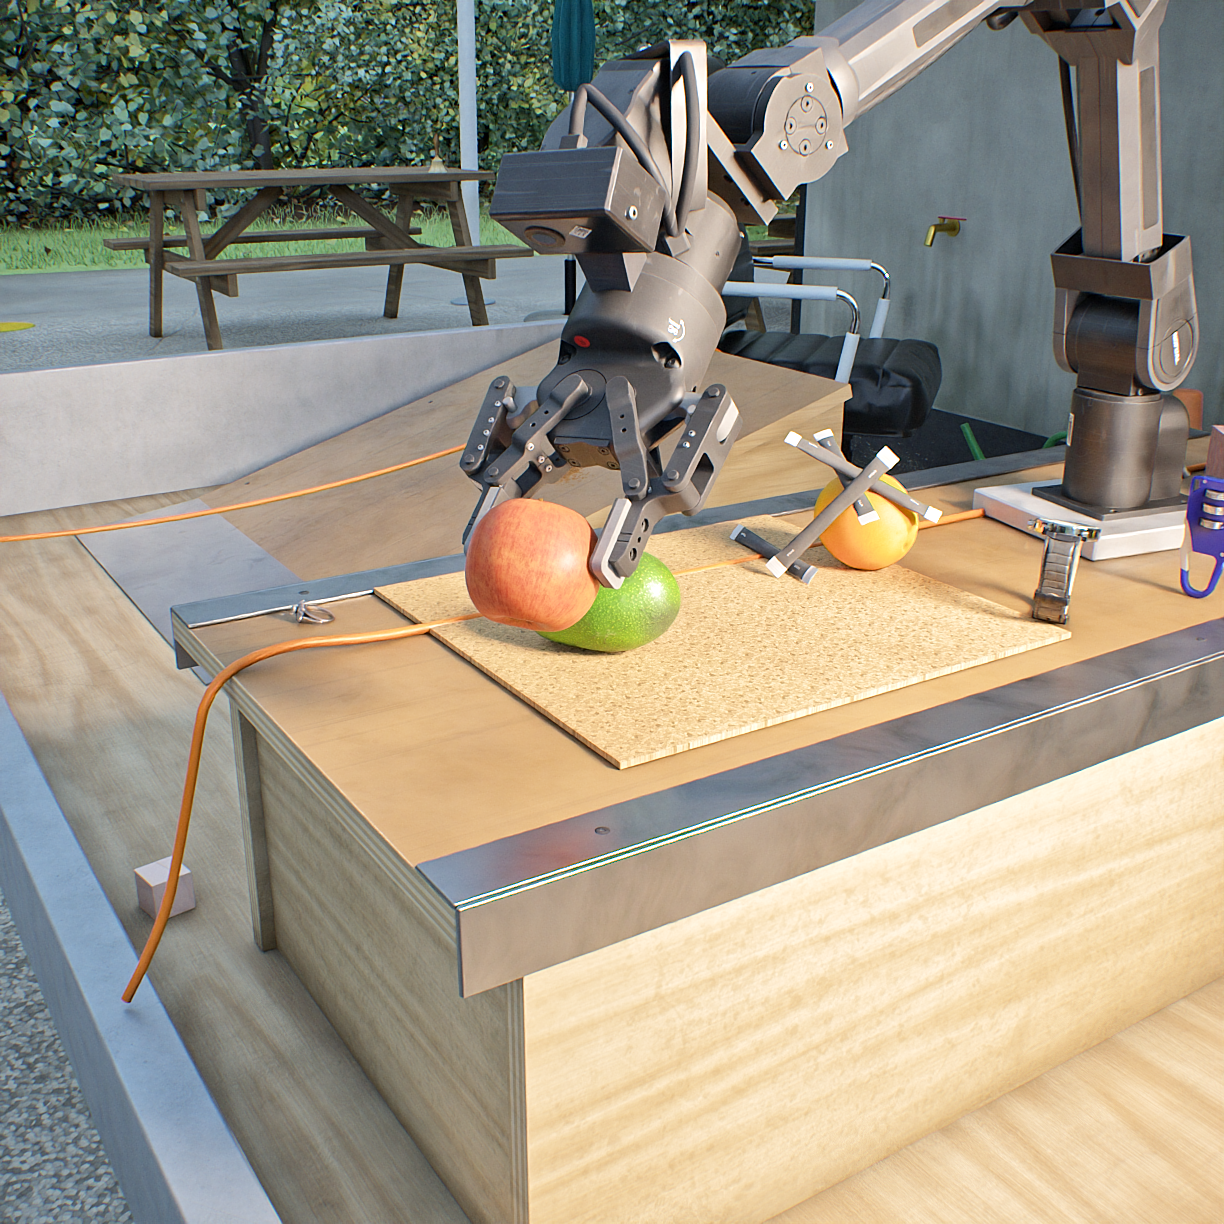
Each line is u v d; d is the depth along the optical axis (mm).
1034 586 892
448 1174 714
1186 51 2895
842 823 632
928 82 3531
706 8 14166
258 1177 727
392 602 845
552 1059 581
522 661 755
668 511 631
